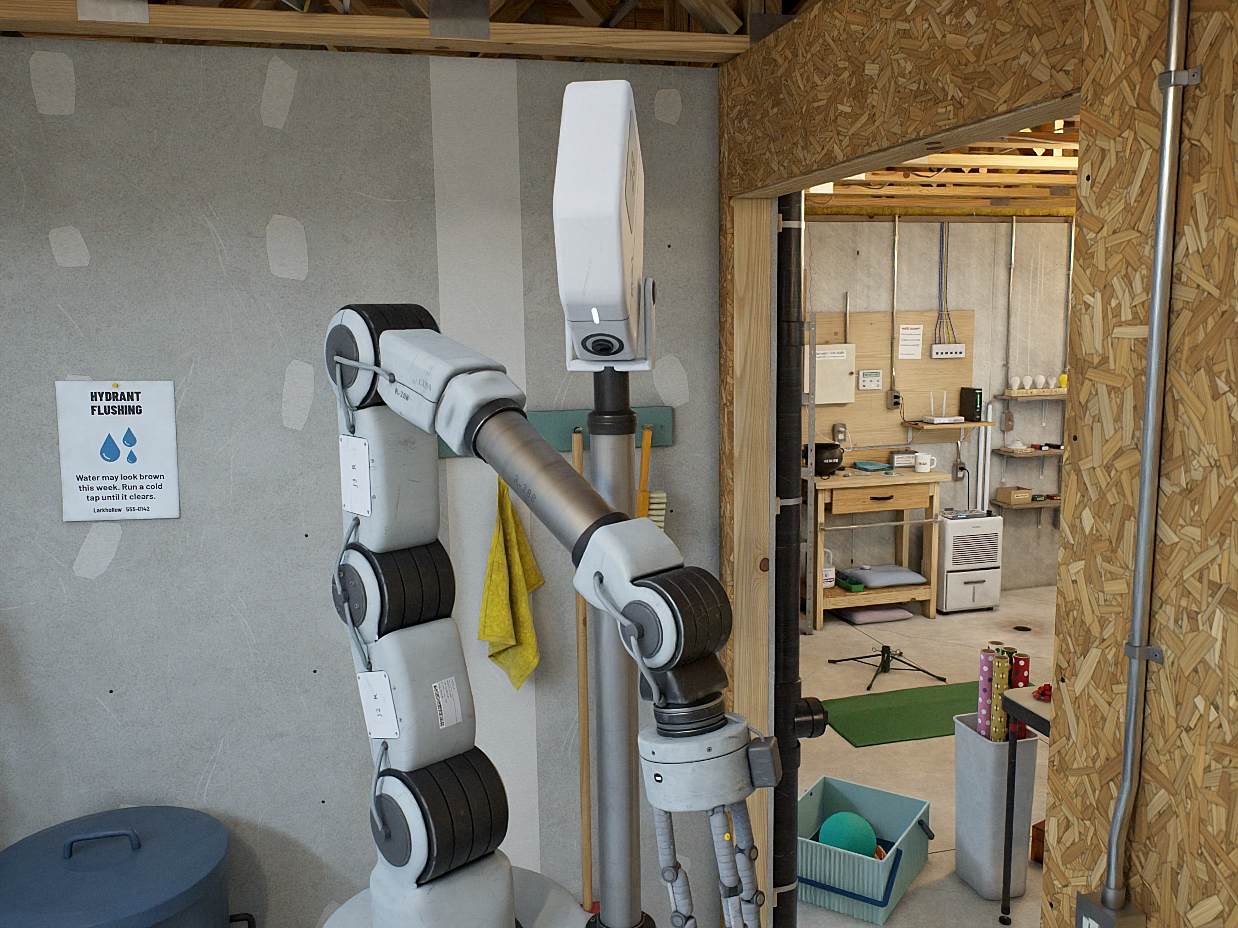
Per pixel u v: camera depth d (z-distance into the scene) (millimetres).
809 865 3171
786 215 2384
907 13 1533
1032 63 1269
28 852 1962
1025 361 6444
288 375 2140
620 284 1042
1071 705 1264
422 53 3397
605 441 1187
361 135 2110
